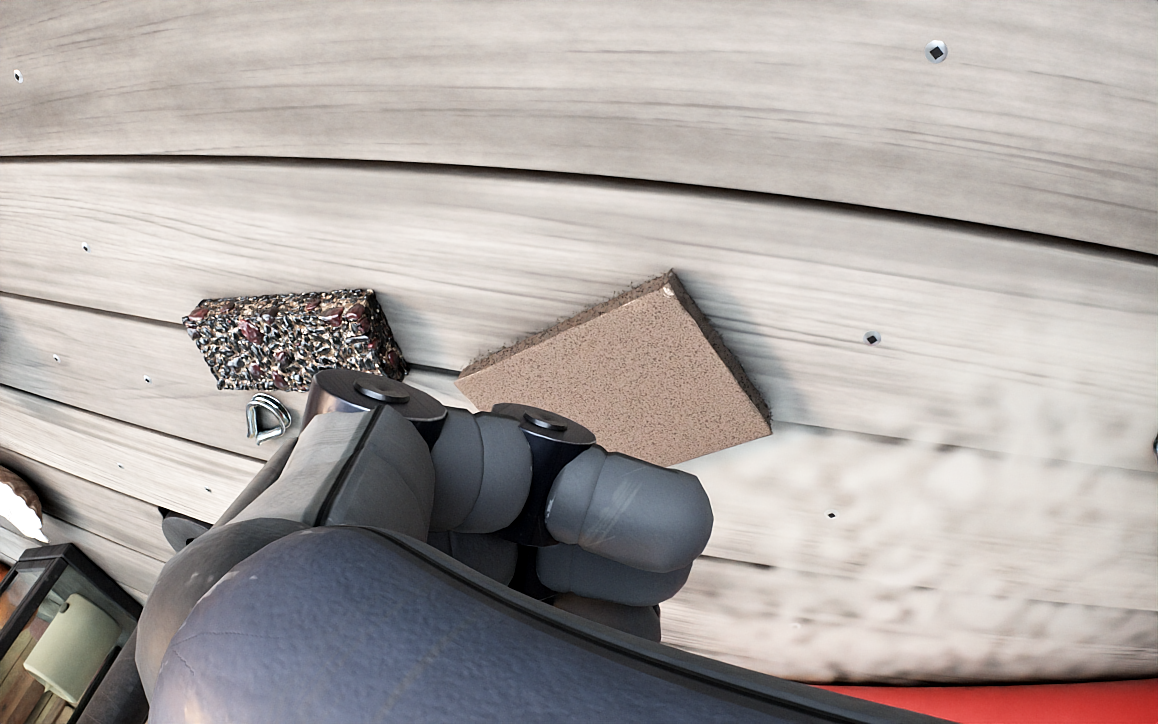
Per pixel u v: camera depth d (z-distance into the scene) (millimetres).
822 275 231
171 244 303
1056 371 227
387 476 52
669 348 250
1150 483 244
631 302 242
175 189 281
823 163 207
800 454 283
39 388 434
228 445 395
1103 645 314
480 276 269
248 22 223
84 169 289
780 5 182
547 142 227
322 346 293
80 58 249
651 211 234
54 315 370
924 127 191
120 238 311
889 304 231
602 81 210
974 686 348
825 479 288
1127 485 248
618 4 193
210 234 292
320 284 293
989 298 219
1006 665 343
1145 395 222
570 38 203
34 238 331
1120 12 154
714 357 248
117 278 330
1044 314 216
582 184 236
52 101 267
